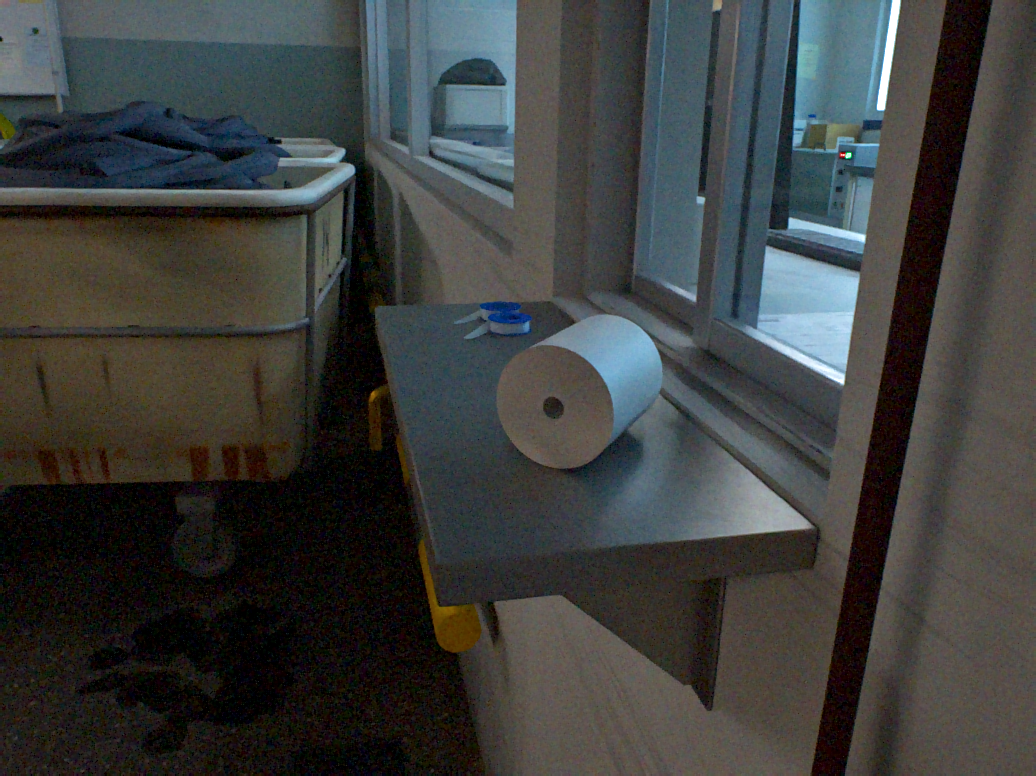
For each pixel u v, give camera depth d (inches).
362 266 157.14
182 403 73.18
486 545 14.31
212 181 77.29
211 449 75.10
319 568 83.64
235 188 78.62
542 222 34.37
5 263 67.26
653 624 19.71
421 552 55.79
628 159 31.45
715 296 23.47
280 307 71.45
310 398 77.41
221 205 65.86
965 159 11.29
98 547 86.85
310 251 71.68
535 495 16.23
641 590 19.33
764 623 17.46
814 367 18.90
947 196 8.90
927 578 12.45
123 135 79.03
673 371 23.81
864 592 10.40
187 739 60.61
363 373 146.45
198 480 76.31
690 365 23.38
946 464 11.93
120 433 73.73
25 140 78.30
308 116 203.07
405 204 99.07
